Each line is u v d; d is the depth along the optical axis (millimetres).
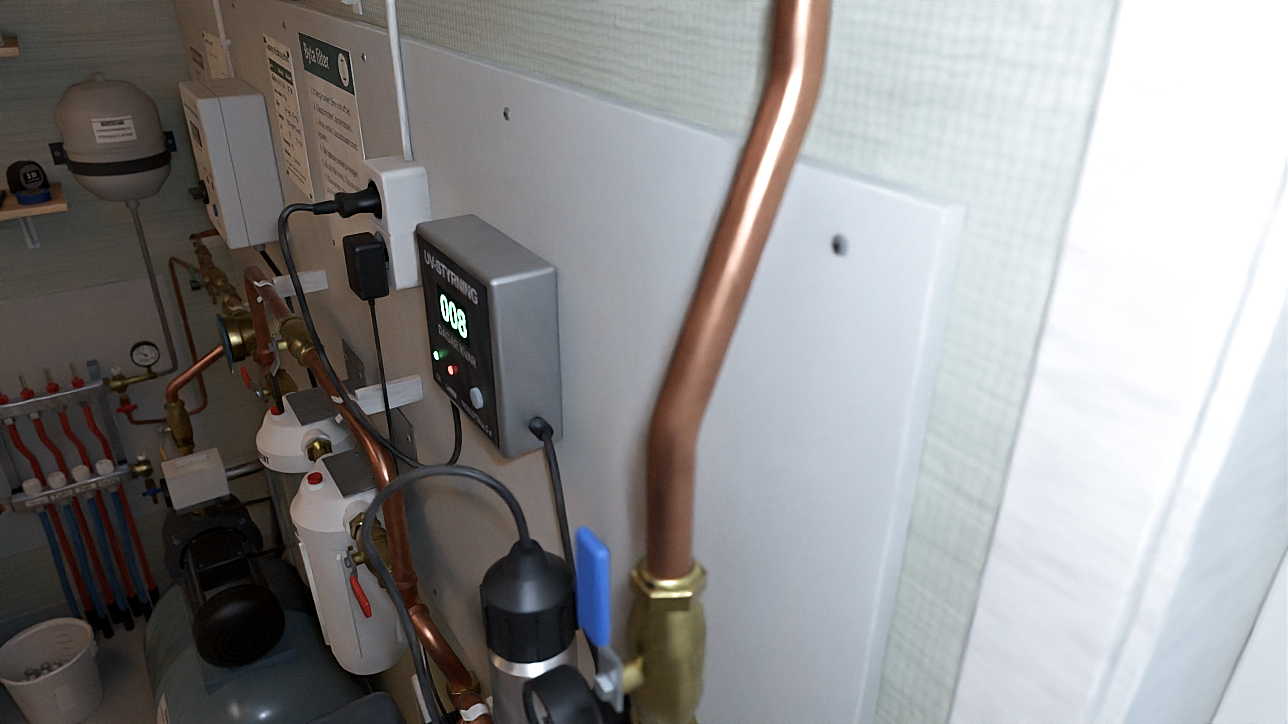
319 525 1052
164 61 2016
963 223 334
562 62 569
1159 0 247
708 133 434
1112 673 325
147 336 2212
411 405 1050
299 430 1199
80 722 2125
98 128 1818
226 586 1663
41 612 2339
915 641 420
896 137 355
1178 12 244
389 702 993
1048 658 338
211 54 1648
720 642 550
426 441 1032
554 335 634
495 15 635
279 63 1183
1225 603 348
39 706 2043
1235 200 244
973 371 351
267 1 1163
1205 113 245
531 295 609
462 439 908
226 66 1480
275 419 1213
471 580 1016
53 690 2038
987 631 362
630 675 406
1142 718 344
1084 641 322
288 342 1074
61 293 2067
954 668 402
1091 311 288
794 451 437
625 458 599
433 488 1059
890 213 346
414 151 811
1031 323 323
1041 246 312
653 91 491
